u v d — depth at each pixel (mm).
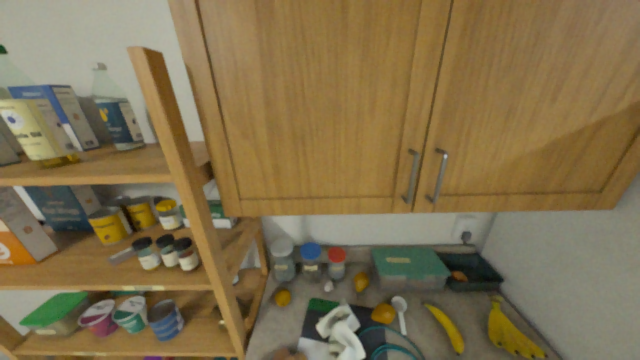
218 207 739
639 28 338
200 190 450
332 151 441
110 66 671
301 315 739
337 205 491
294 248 945
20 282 571
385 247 928
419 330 677
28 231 618
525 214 705
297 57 369
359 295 804
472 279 850
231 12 343
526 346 578
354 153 441
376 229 921
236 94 397
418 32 344
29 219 621
